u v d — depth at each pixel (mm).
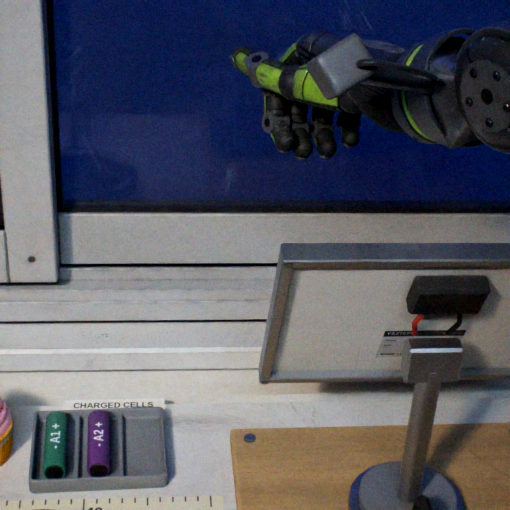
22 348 878
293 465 829
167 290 906
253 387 934
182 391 929
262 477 815
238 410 904
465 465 839
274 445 848
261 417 898
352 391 947
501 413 920
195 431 878
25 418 880
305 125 711
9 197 852
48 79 824
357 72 494
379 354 759
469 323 729
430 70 553
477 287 666
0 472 823
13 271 890
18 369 884
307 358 758
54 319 911
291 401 946
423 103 556
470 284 667
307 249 641
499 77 499
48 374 905
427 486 794
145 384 920
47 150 833
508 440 868
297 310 698
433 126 560
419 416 734
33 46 787
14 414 883
